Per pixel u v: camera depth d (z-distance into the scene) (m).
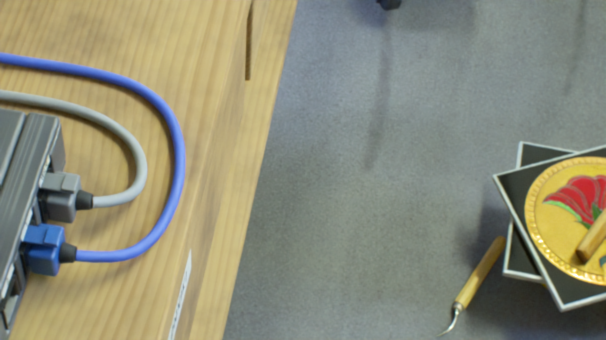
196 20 0.740
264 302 1.722
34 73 0.715
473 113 1.904
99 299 0.640
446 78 1.938
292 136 1.871
